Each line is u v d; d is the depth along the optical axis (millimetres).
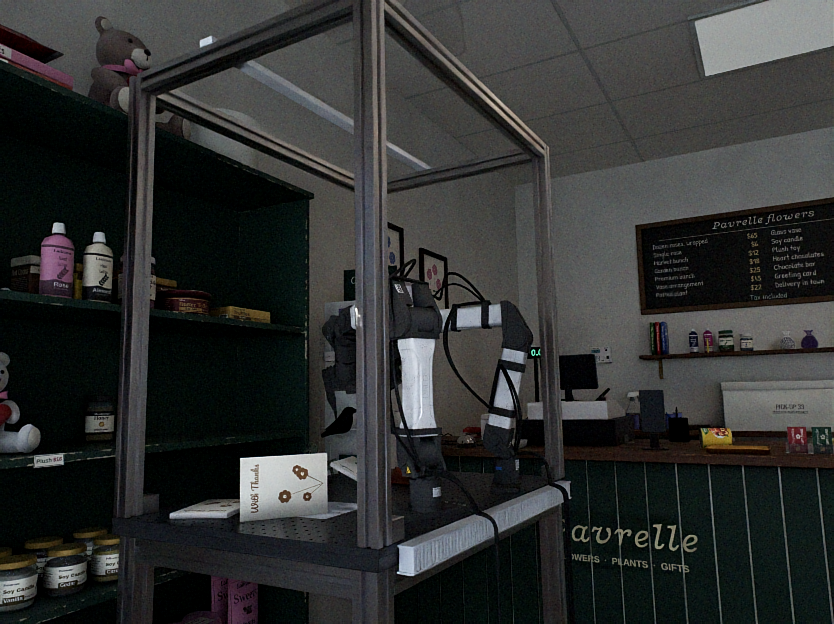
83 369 1663
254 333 1986
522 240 4763
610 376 4357
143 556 1246
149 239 1370
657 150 4195
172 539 1195
